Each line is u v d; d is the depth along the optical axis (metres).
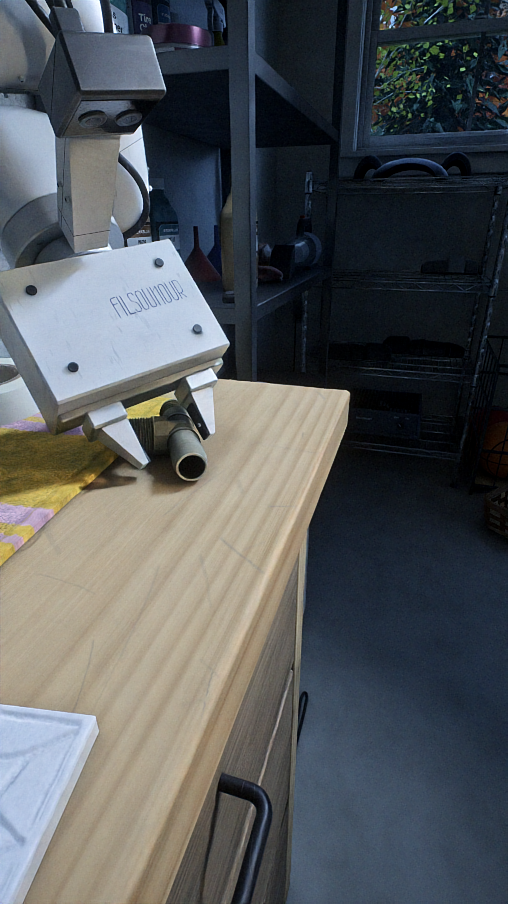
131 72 0.206
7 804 0.129
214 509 0.274
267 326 2.376
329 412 0.410
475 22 1.827
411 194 2.075
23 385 0.382
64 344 0.281
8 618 0.200
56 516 0.269
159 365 0.302
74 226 0.277
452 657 1.275
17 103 0.807
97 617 0.201
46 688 0.170
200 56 0.729
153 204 1.049
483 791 0.977
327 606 1.444
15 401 0.375
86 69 0.195
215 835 0.308
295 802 0.961
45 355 0.274
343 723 1.110
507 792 0.976
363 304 2.326
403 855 0.880
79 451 0.334
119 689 0.170
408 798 0.966
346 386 2.525
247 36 0.697
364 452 2.386
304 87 2.027
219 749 0.179
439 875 0.853
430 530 1.791
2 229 0.303
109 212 0.283
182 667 0.178
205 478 0.307
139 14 0.902
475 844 0.895
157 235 1.061
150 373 0.300
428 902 0.820
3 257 0.820
